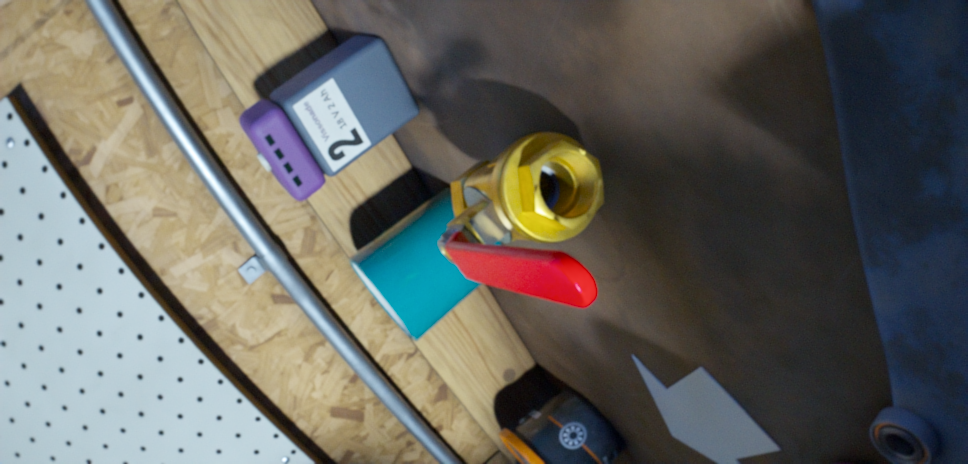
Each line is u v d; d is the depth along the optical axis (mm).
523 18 223
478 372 591
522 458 579
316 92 340
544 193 257
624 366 405
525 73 252
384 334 550
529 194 219
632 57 188
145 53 380
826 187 152
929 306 137
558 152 218
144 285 403
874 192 134
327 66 351
